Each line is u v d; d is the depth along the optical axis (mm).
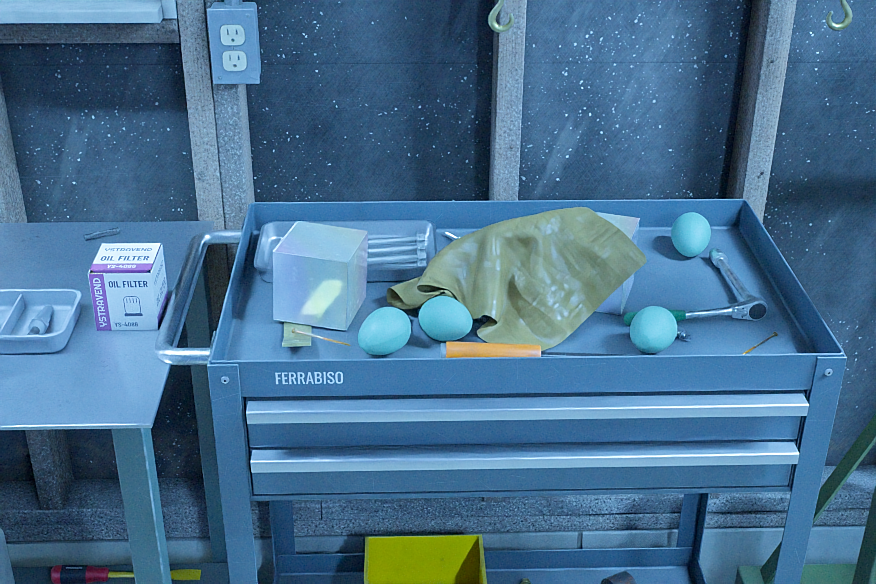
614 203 1831
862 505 2204
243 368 1413
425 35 1825
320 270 1529
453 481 1511
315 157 1914
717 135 1923
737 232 1846
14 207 1885
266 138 1895
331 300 1545
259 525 2176
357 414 1425
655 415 1443
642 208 1837
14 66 1820
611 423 1476
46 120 1864
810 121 1916
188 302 1615
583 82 1869
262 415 1420
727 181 1964
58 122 1867
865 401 2195
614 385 1446
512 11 1721
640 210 1838
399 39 1826
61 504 2131
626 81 1871
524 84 1868
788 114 1909
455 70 1853
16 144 1882
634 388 1449
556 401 1445
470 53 1842
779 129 1921
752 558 2257
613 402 1444
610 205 1832
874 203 1996
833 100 1900
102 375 1452
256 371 1416
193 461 2202
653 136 1919
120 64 1827
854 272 2060
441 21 1815
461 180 1945
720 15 1827
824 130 1925
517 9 1720
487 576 2174
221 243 1766
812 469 1519
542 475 1512
